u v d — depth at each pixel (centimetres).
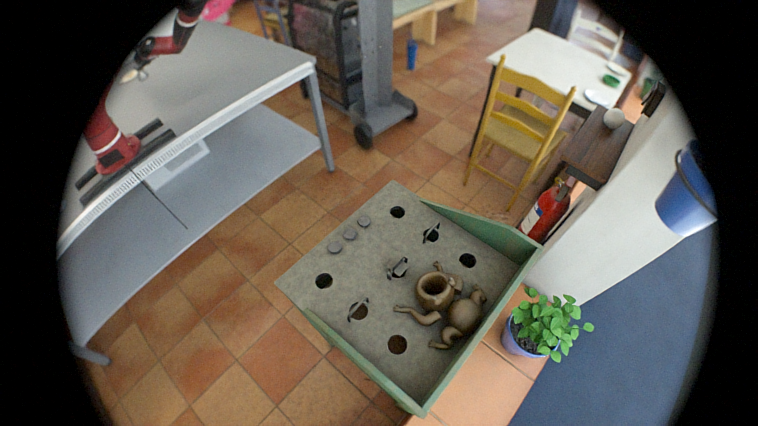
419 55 285.4
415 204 89.9
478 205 190.6
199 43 149.6
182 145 107.8
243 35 150.7
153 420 126.7
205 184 168.6
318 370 141.3
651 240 62.9
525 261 75.1
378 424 130.1
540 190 197.9
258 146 183.9
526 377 93.6
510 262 80.4
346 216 185.8
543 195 98.3
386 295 75.6
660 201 43.4
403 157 211.4
